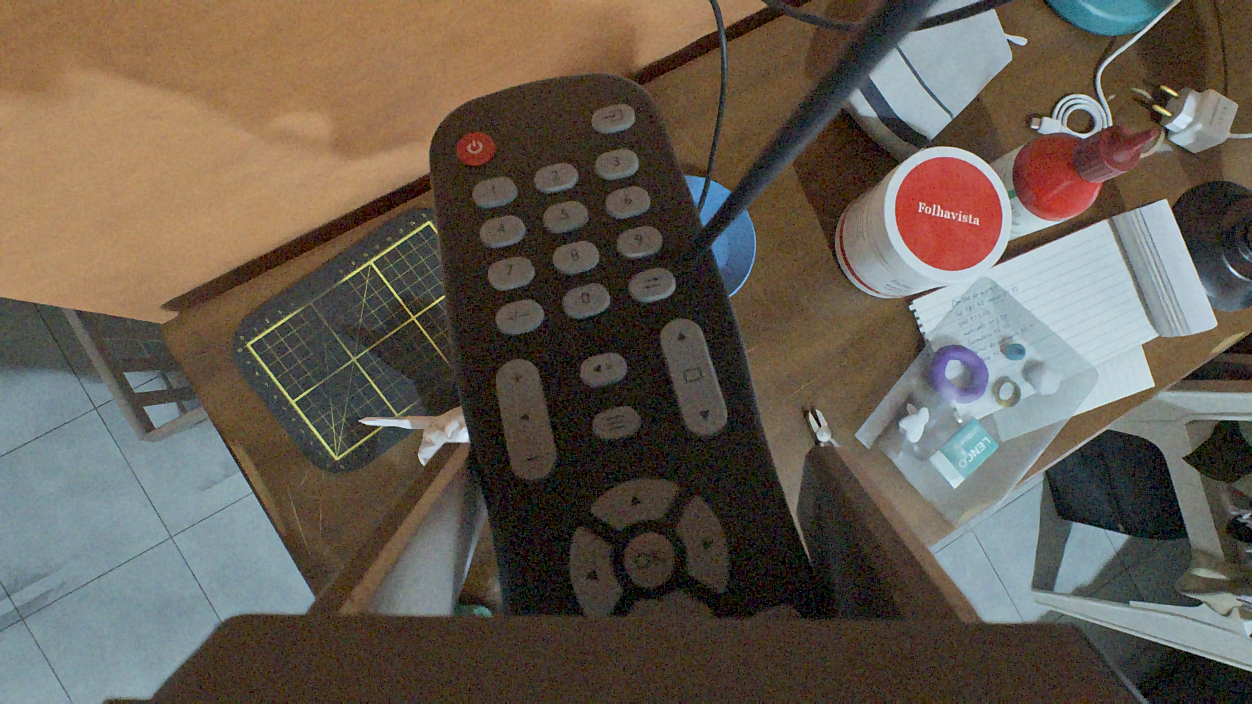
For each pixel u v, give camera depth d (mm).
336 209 393
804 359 419
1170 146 466
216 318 372
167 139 259
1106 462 1225
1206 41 475
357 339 379
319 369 375
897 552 84
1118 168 332
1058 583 1388
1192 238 451
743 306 415
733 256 407
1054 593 1314
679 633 55
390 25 266
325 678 50
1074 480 1316
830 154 430
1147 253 428
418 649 53
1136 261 439
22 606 1119
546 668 51
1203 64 474
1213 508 964
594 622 56
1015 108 451
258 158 303
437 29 285
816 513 111
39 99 210
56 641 1123
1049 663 53
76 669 1124
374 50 275
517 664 52
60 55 200
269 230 373
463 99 352
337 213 399
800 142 56
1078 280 442
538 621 56
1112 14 443
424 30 281
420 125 353
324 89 282
